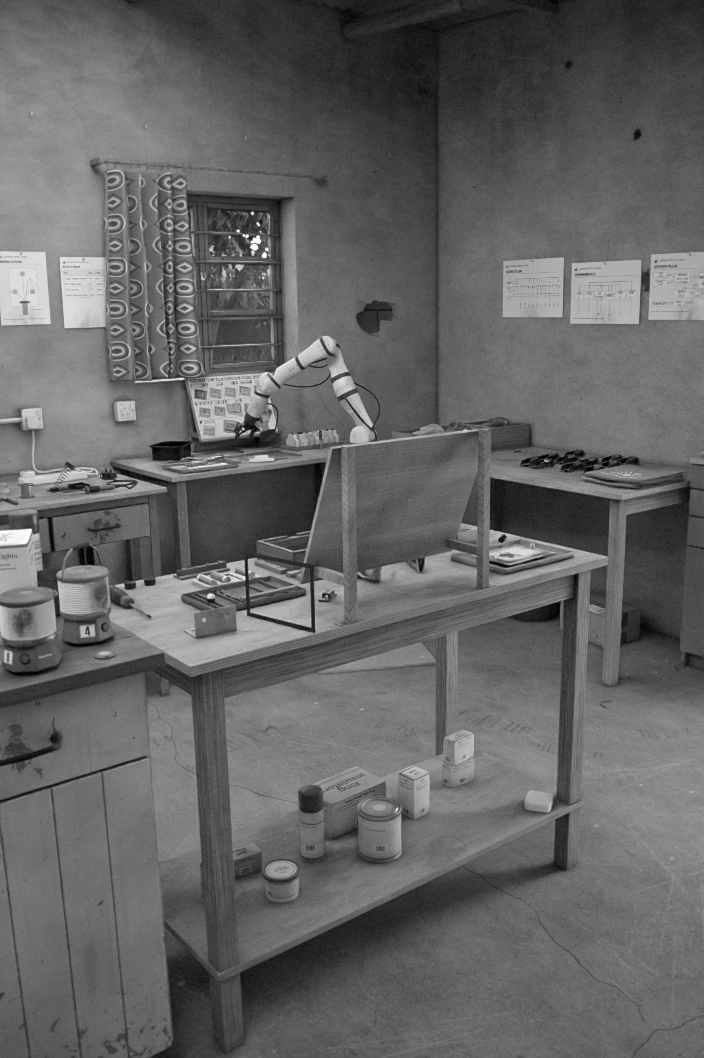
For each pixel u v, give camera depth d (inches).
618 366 177.60
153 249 166.10
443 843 95.19
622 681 156.41
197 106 170.46
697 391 165.42
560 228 183.21
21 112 152.27
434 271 210.61
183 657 70.92
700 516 154.48
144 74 163.53
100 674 64.75
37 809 64.60
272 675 75.67
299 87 182.45
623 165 170.02
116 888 69.40
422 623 84.80
